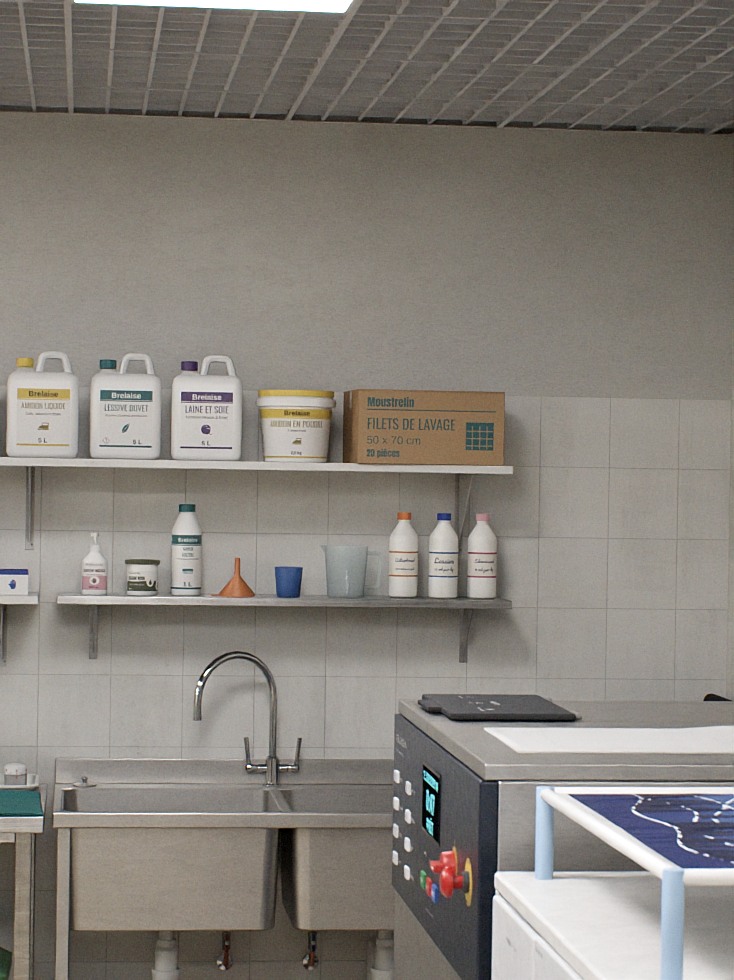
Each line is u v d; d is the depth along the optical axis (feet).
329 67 20.412
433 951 11.942
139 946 23.327
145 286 23.260
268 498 23.408
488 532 23.150
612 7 17.665
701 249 23.830
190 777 23.275
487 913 10.545
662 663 23.837
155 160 23.256
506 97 21.892
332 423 23.465
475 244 23.593
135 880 21.408
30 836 21.038
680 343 23.819
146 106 22.697
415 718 12.709
